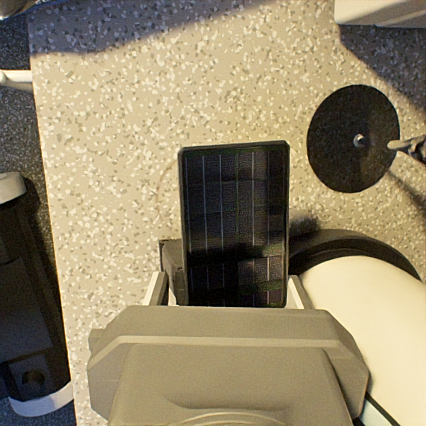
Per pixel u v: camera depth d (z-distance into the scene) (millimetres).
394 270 296
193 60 280
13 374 1011
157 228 300
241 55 288
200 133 292
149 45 270
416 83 330
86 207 283
